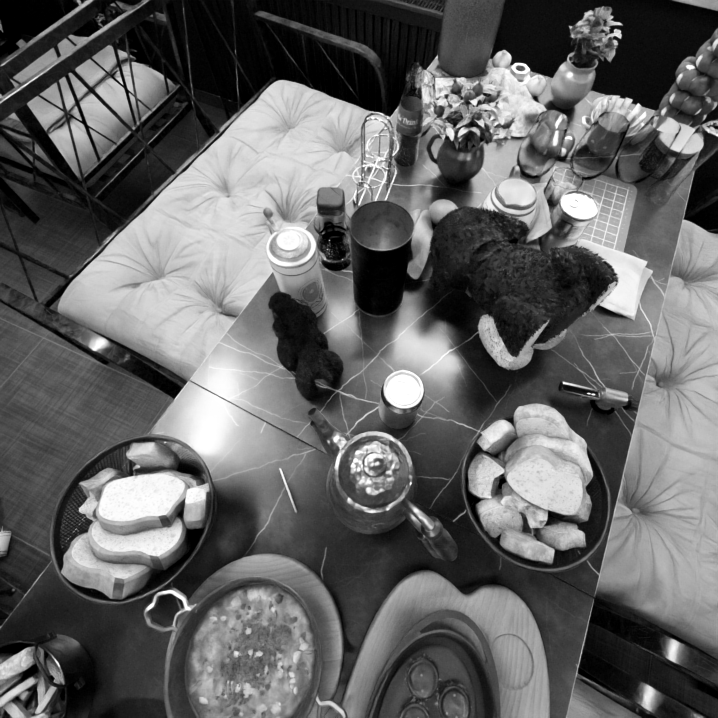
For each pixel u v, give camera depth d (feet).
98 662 1.707
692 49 3.819
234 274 3.671
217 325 3.409
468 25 3.068
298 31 4.381
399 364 2.327
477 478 1.925
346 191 2.888
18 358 4.859
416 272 2.499
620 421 2.217
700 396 3.221
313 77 5.215
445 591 1.795
